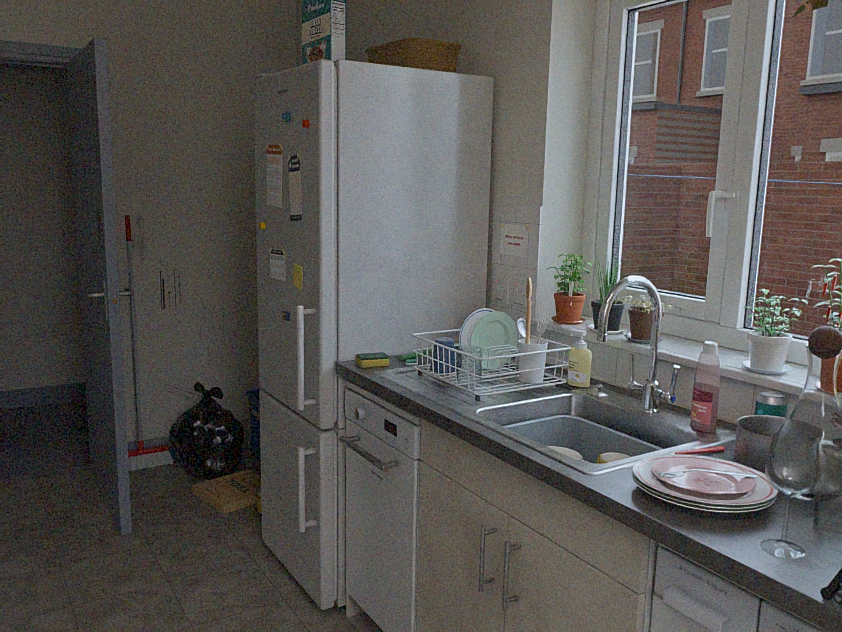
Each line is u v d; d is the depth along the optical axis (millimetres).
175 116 3775
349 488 2471
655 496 1368
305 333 2488
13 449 4112
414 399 2026
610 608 1487
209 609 2626
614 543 1463
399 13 3110
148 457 3880
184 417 3728
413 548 2134
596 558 1510
